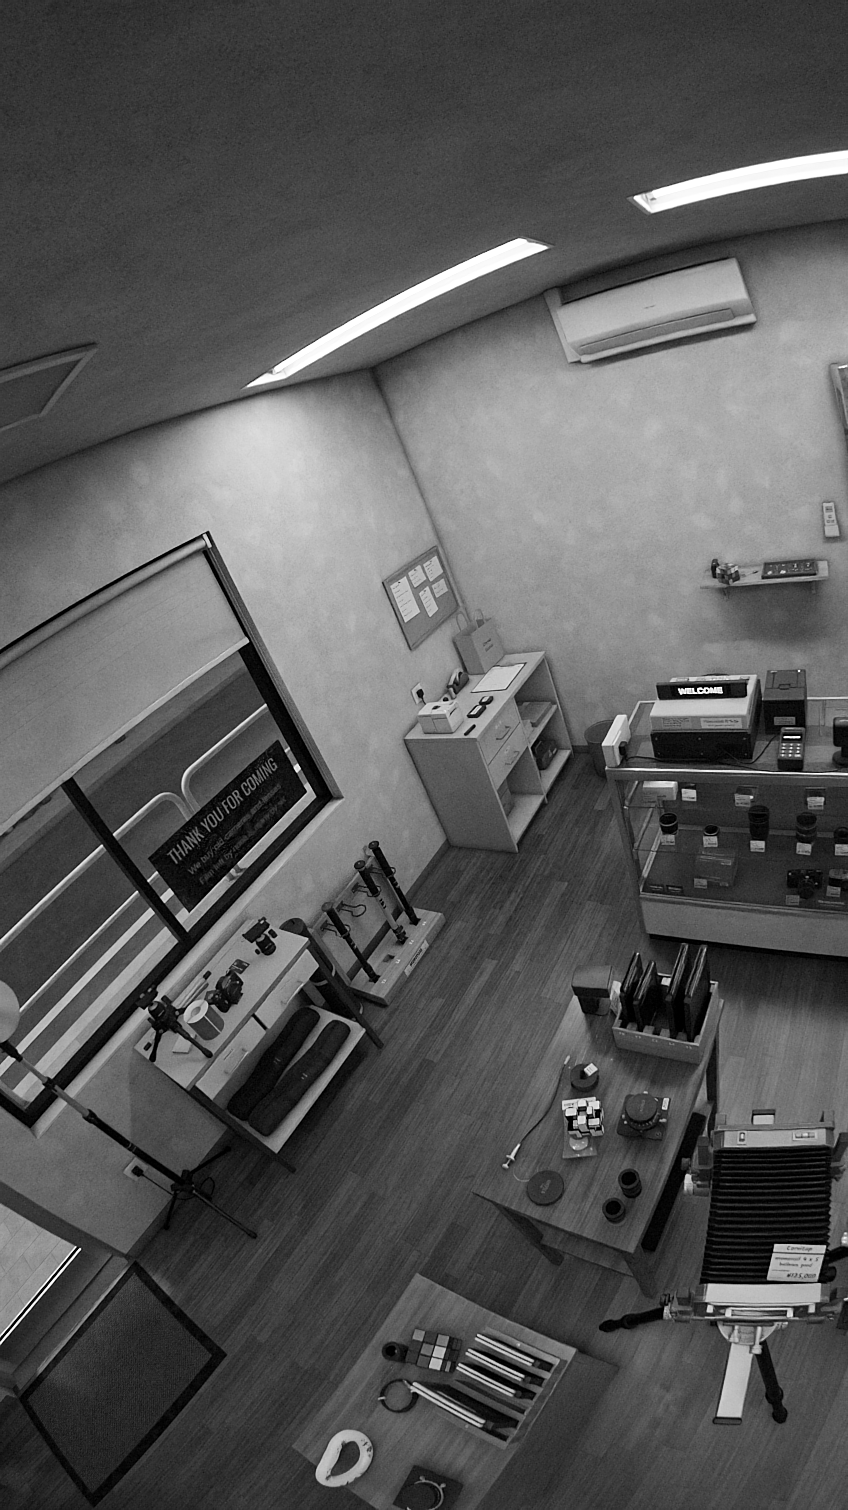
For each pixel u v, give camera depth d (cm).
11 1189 156.7
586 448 260.9
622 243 155.5
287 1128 208.7
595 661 334.0
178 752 734.3
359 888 285.9
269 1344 146.8
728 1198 52.8
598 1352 119.7
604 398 240.5
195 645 224.7
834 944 187.3
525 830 335.4
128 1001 207.9
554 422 260.3
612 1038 130.6
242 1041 190.3
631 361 222.9
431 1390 62.5
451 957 279.2
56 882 553.4
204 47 27.5
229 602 238.3
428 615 329.6
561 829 326.5
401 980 274.3
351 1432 65.8
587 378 238.2
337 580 275.9
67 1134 172.8
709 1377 100.9
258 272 97.9
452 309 204.1
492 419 274.8
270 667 252.6
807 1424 76.0
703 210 124.2
